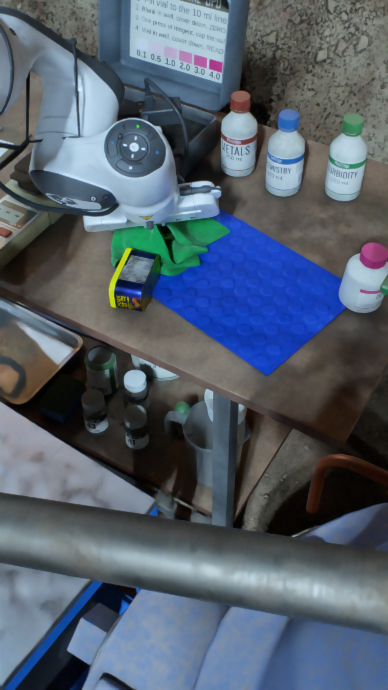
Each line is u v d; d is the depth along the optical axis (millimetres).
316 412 1047
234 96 1301
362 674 300
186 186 1098
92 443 1609
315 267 1229
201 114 1426
